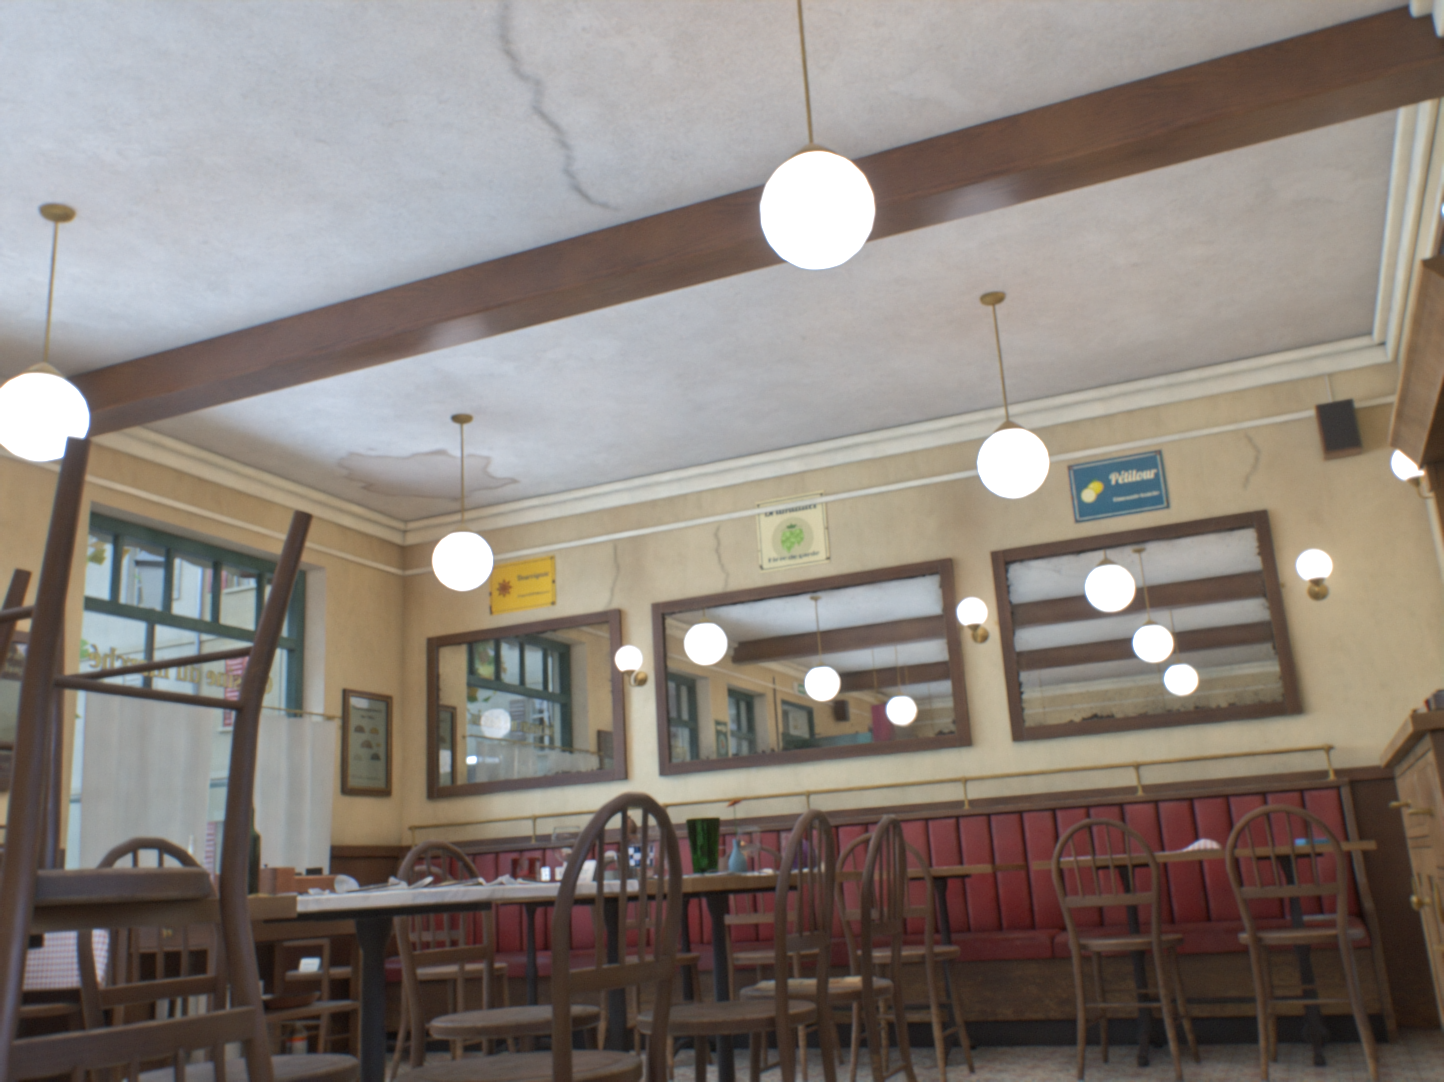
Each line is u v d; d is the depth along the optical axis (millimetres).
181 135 3936
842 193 3024
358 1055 4545
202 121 3873
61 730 1703
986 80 3907
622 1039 3029
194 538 6681
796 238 3061
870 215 3099
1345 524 5952
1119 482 6400
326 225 4503
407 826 7638
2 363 5441
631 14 3517
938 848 6251
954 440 6759
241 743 1556
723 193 4453
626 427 6635
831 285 5191
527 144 4093
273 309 5104
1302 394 6149
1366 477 5959
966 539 6654
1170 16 3663
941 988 5714
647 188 4392
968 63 3820
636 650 7116
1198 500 6236
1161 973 4588
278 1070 2319
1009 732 6358
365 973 2296
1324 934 4421
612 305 4788
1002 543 6574
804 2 3511
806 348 5789
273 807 6618
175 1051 1362
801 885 2874
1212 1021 5293
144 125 3875
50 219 4296
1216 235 4970
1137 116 3917
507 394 6107
